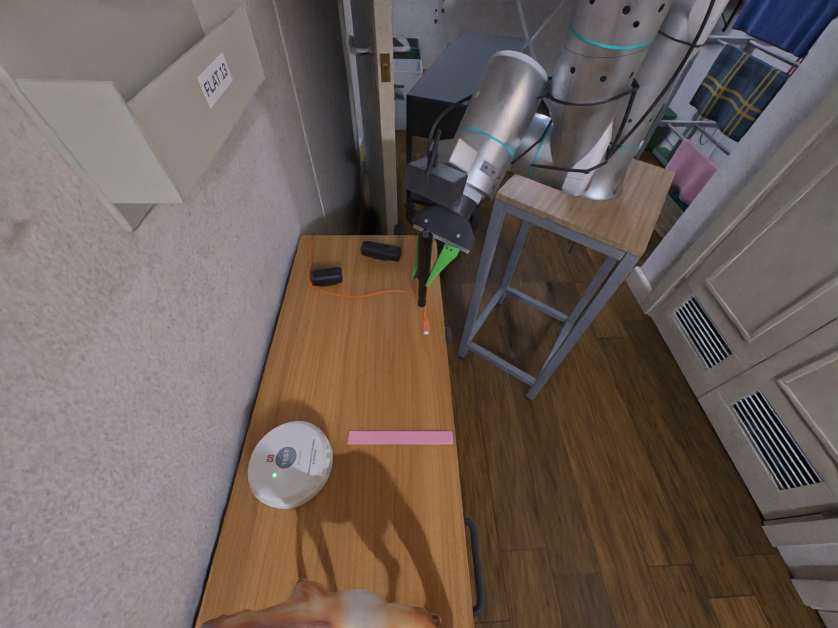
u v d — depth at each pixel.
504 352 1.504
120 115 0.226
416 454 0.474
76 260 0.255
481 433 1.282
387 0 0.746
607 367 1.480
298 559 0.397
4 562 0.208
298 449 0.436
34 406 0.225
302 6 0.848
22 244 0.219
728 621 0.982
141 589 0.314
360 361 0.559
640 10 0.362
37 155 0.229
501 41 2.060
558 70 0.457
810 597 0.995
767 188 1.116
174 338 0.363
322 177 1.039
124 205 0.290
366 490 0.444
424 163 0.426
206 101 0.315
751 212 1.169
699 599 1.009
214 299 0.440
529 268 1.835
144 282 0.322
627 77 0.428
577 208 0.798
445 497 0.443
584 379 1.439
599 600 0.998
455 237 0.536
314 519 0.422
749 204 1.164
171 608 0.354
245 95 0.393
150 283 0.330
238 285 0.505
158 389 0.339
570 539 1.087
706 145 2.283
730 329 1.248
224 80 0.347
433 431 0.492
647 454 1.261
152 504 0.329
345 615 0.281
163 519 0.344
